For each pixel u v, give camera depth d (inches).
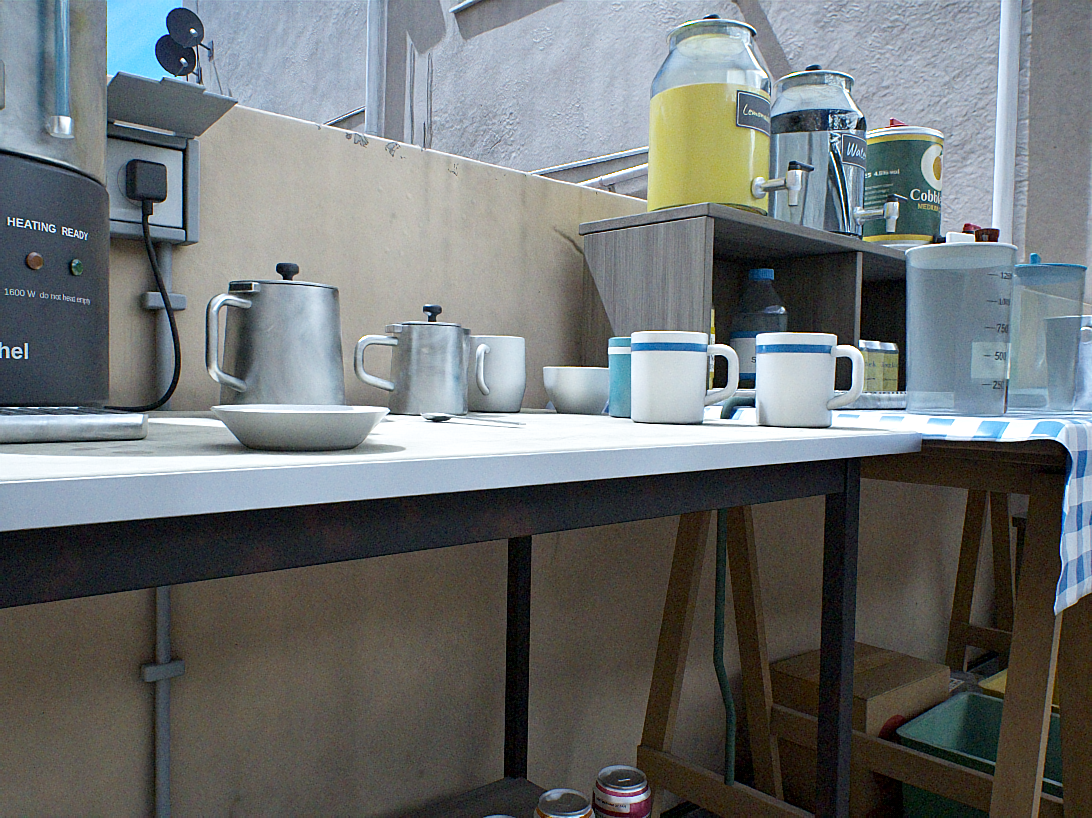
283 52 308.54
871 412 40.74
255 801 42.06
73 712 36.53
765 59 162.64
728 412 41.68
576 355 55.31
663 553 61.91
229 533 17.40
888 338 71.65
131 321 37.34
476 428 28.98
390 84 257.48
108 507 14.23
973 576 84.56
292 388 31.66
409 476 18.14
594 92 195.55
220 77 349.86
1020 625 40.65
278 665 42.59
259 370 31.48
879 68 146.18
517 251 51.70
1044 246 127.94
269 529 17.96
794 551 73.57
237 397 31.69
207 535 17.10
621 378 39.49
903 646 87.90
